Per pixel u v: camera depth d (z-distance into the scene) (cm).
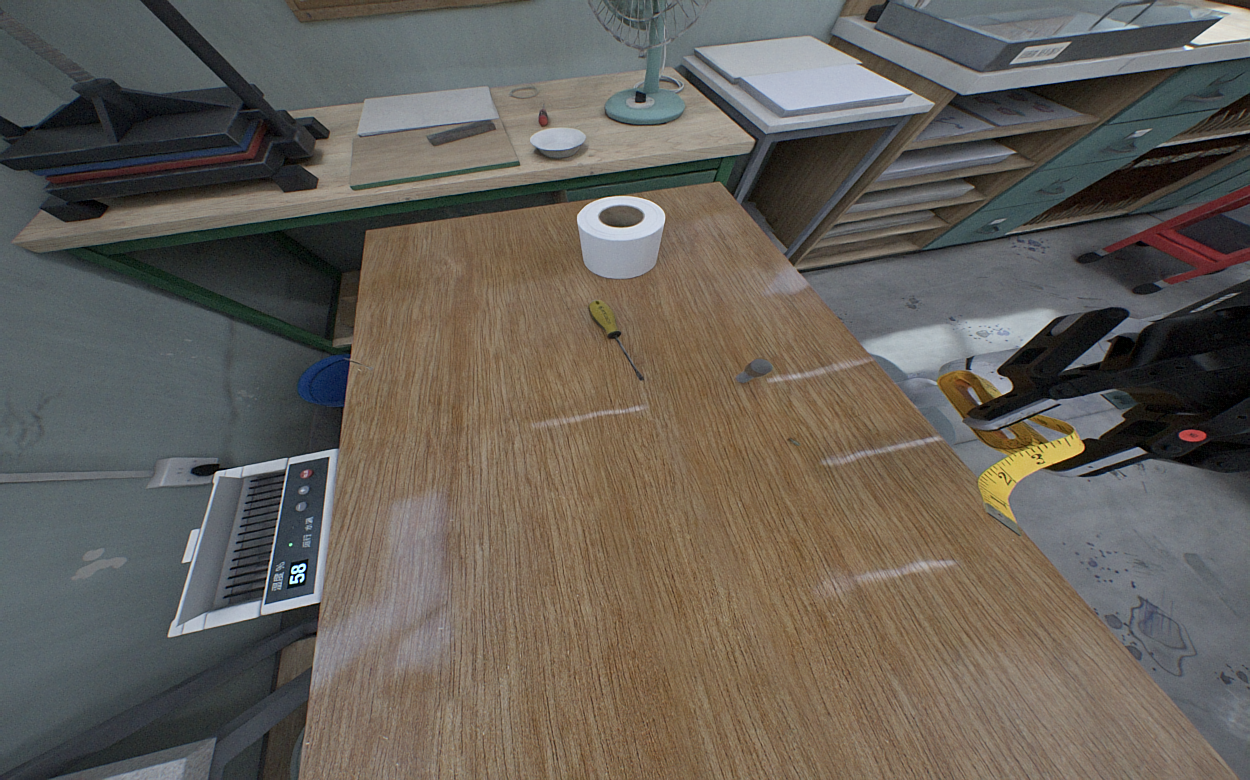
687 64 85.8
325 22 68.4
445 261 58.8
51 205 56.2
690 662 30.0
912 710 28.0
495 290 54.8
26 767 41.6
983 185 114.7
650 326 50.0
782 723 27.8
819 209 112.0
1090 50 65.3
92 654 52.0
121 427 63.4
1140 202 145.0
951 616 31.2
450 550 35.2
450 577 33.9
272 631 76.4
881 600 31.9
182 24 46.8
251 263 103.1
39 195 62.9
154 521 63.6
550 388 45.0
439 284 55.9
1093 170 108.0
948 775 26.1
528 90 82.9
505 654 30.6
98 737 46.8
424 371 47.0
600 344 48.5
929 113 75.1
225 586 48.7
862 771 26.3
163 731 56.3
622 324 50.3
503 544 35.3
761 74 75.0
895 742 27.1
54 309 60.0
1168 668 78.3
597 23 77.5
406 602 32.9
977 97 95.6
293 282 117.2
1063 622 30.7
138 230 58.9
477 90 81.1
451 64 79.4
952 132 85.4
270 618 76.9
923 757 26.6
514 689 29.4
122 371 66.1
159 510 64.7
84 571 53.8
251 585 51.8
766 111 69.5
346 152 69.3
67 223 59.0
